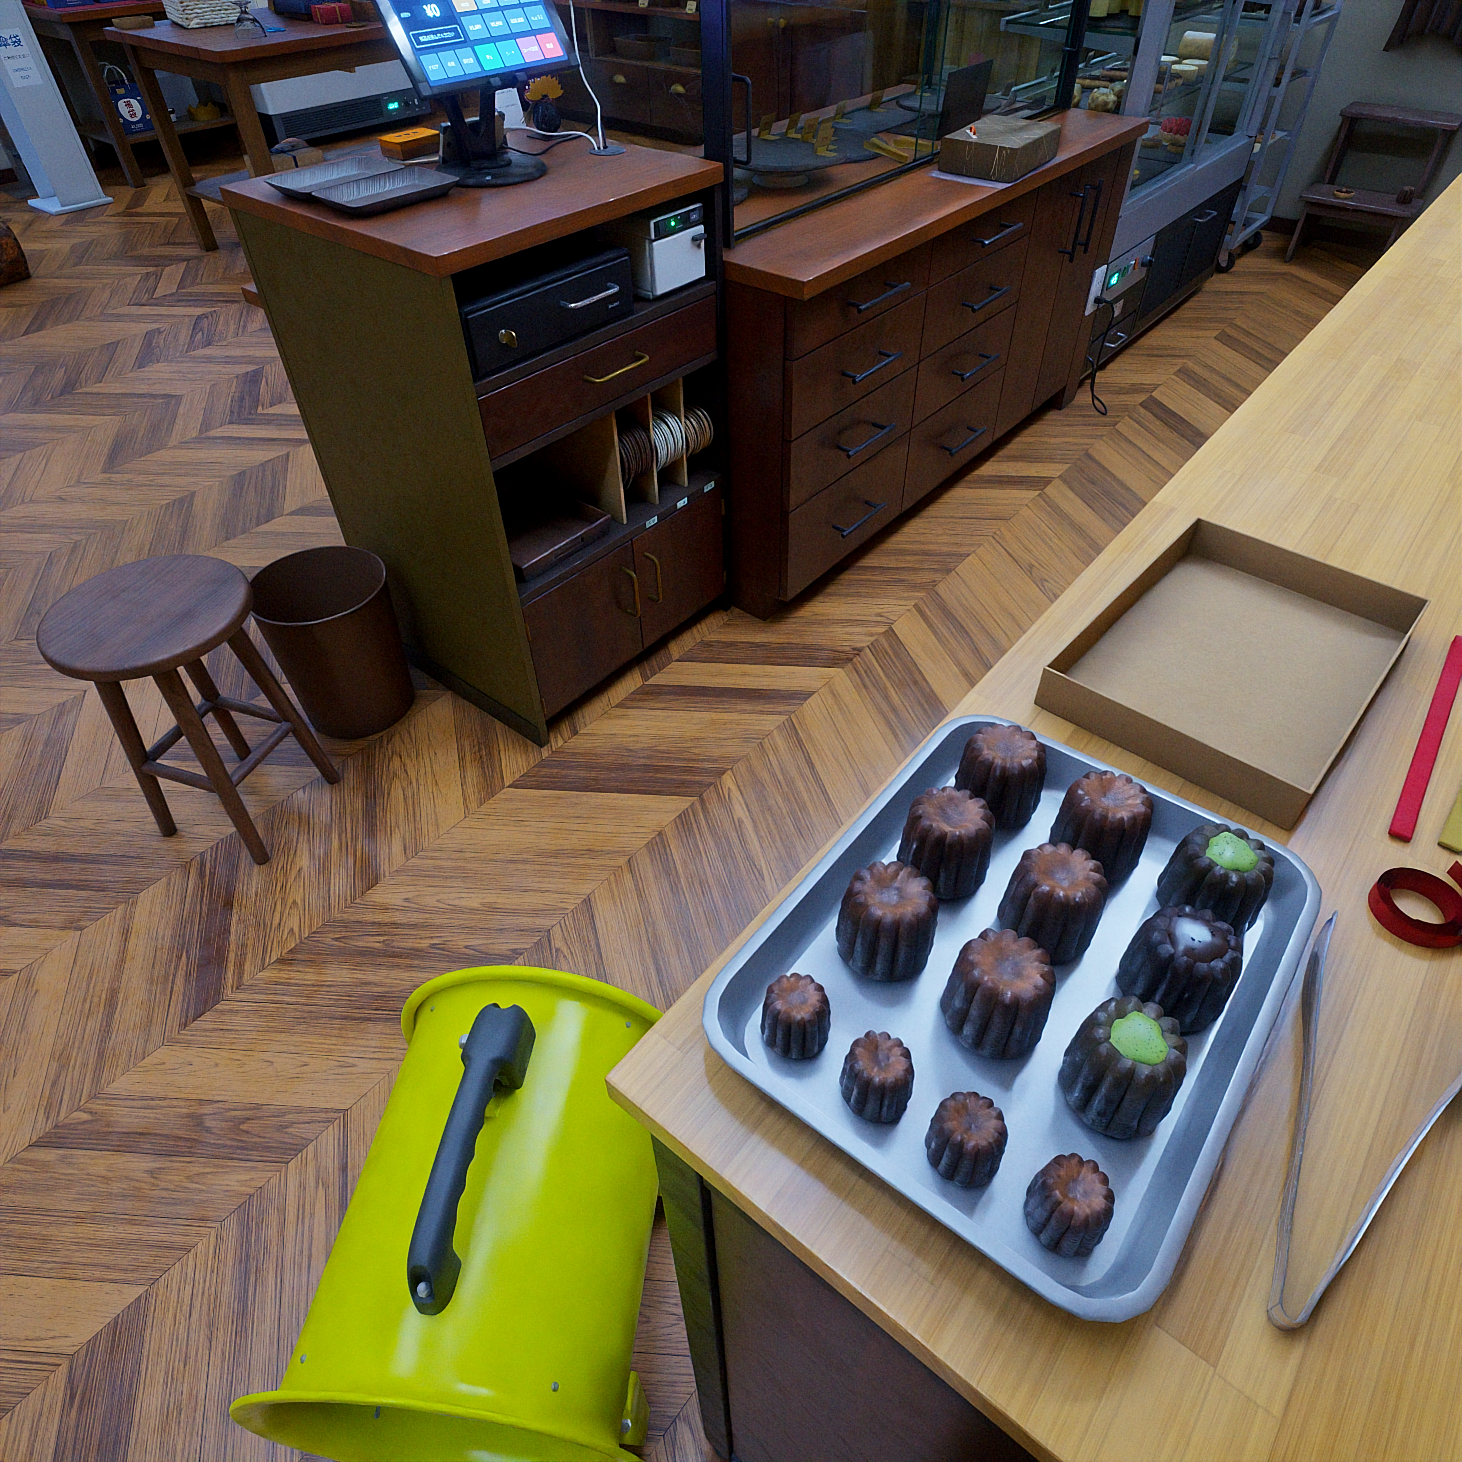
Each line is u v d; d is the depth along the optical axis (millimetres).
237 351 3241
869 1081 440
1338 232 3990
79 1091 1355
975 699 682
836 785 1778
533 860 1652
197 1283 1176
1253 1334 396
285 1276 1182
